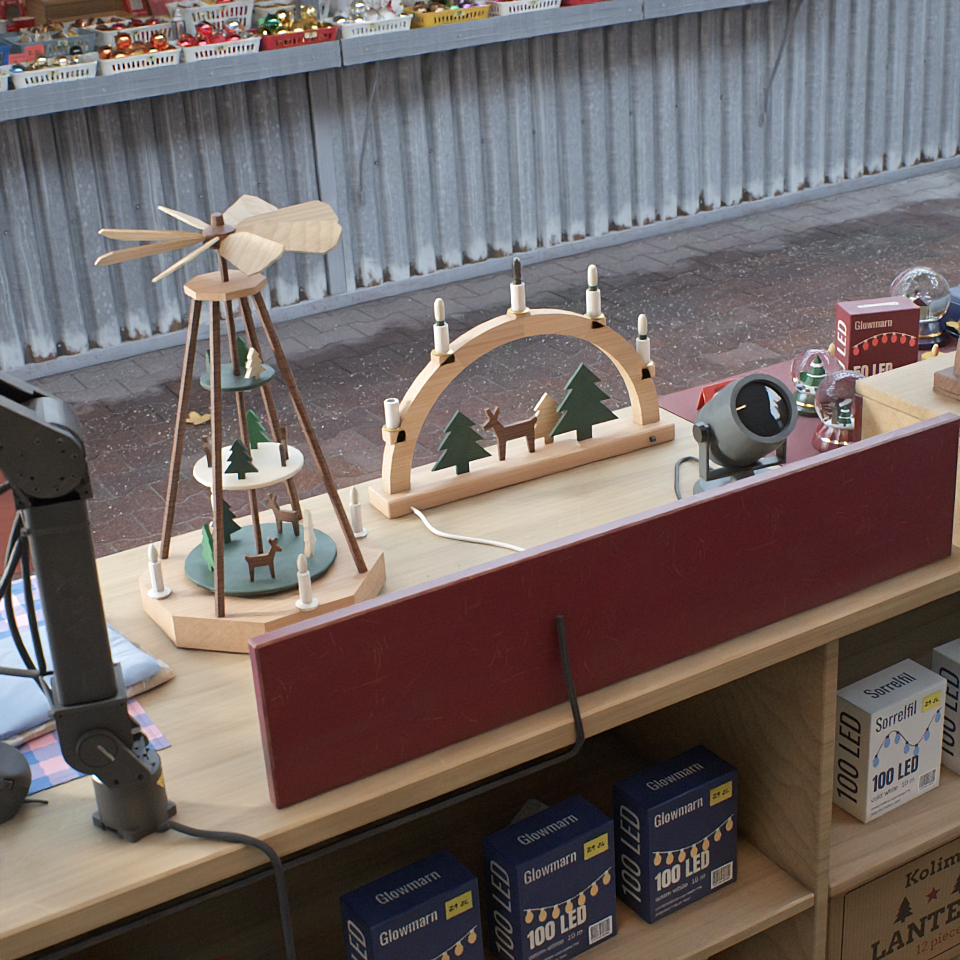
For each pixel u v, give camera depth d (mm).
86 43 4940
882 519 1708
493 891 1741
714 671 1612
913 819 1969
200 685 1628
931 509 1744
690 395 2270
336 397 4735
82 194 4915
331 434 4475
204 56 4717
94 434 4579
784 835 1881
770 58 6113
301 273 5408
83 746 1334
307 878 1933
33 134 4777
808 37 6188
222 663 1666
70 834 1408
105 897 1328
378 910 1627
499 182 5669
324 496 2032
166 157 5031
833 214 6239
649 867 1788
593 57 5698
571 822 1744
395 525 1943
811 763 1796
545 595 1500
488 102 5540
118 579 1854
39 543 1271
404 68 5333
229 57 4725
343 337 5226
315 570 1731
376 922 1611
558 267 5799
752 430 1860
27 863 1372
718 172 6155
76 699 1333
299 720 1403
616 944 1794
